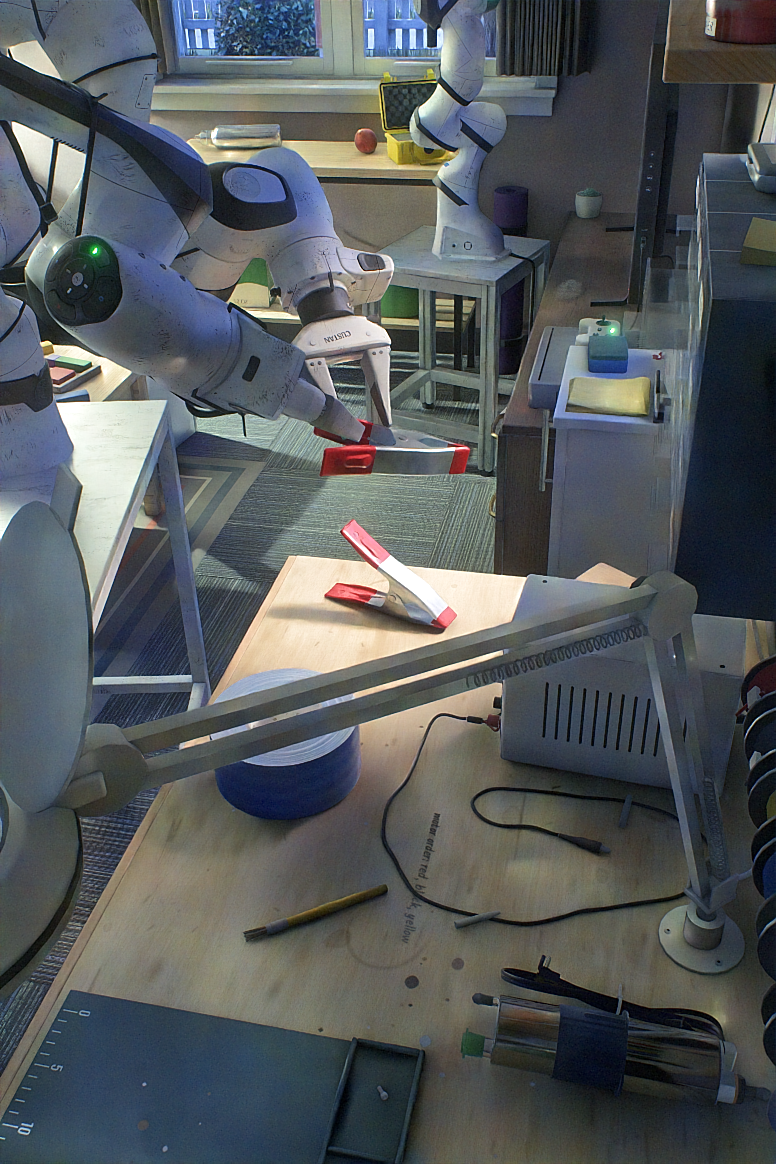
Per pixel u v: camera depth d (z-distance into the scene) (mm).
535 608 1101
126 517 1544
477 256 3067
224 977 935
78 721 428
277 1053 871
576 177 3633
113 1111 834
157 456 1764
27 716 474
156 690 2163
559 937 960
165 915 991
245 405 923
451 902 995
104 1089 849
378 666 587
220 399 930
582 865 1026
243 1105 835
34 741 466
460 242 3063
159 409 1823
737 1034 877
